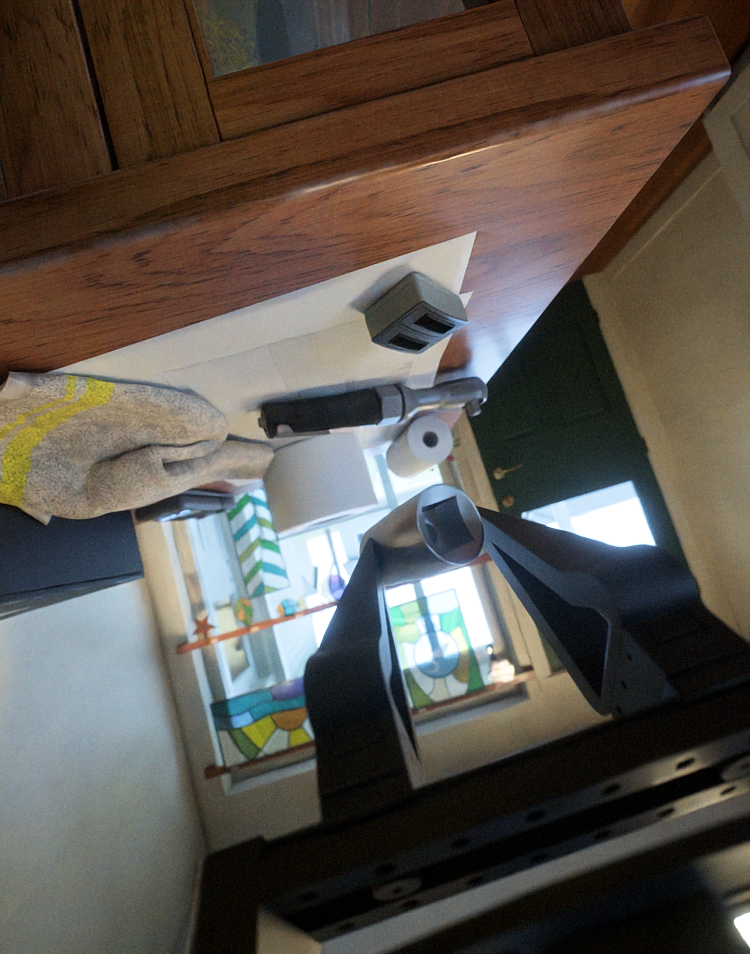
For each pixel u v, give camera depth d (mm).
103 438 292
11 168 182
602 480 2149
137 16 190
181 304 203
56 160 182
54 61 188
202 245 171
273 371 303
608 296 2262
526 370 2218
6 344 195
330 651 100
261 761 1947
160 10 190
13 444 274
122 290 183
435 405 414
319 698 89
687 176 1667
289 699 1955
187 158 162
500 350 403
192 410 286
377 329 252
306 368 314
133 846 1523
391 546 144
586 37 187
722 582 2079
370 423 388
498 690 2141
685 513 2126
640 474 2150
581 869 1418
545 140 170
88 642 1590
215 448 351
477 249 230
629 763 71
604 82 164
